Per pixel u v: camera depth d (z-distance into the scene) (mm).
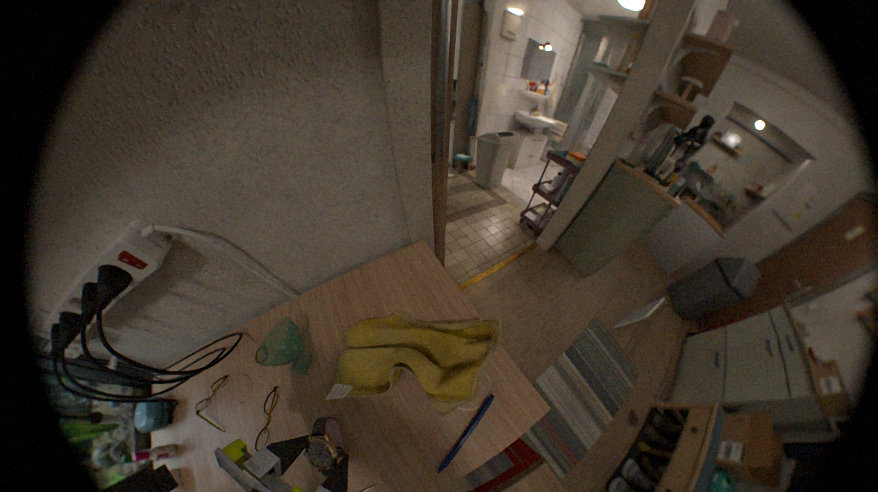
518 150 2038
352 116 135
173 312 96
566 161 883
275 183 134
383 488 105
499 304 1063
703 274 802
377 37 81
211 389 106
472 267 1219
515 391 198
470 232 1425
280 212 160
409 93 137
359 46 82
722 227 1269
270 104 79
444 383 176
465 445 152
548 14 724
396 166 206
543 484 112
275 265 202
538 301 1086
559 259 1320
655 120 600
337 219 223
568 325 985
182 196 65
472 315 266
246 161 98
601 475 393
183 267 93
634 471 329
